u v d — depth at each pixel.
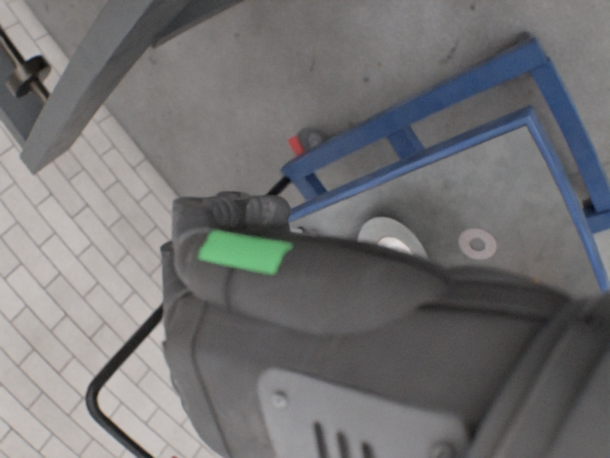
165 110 1.654
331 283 0.081
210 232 0.097
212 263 0.093
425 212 0.653
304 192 1.339
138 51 0.658
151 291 1.746
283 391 0.083
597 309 0.057
